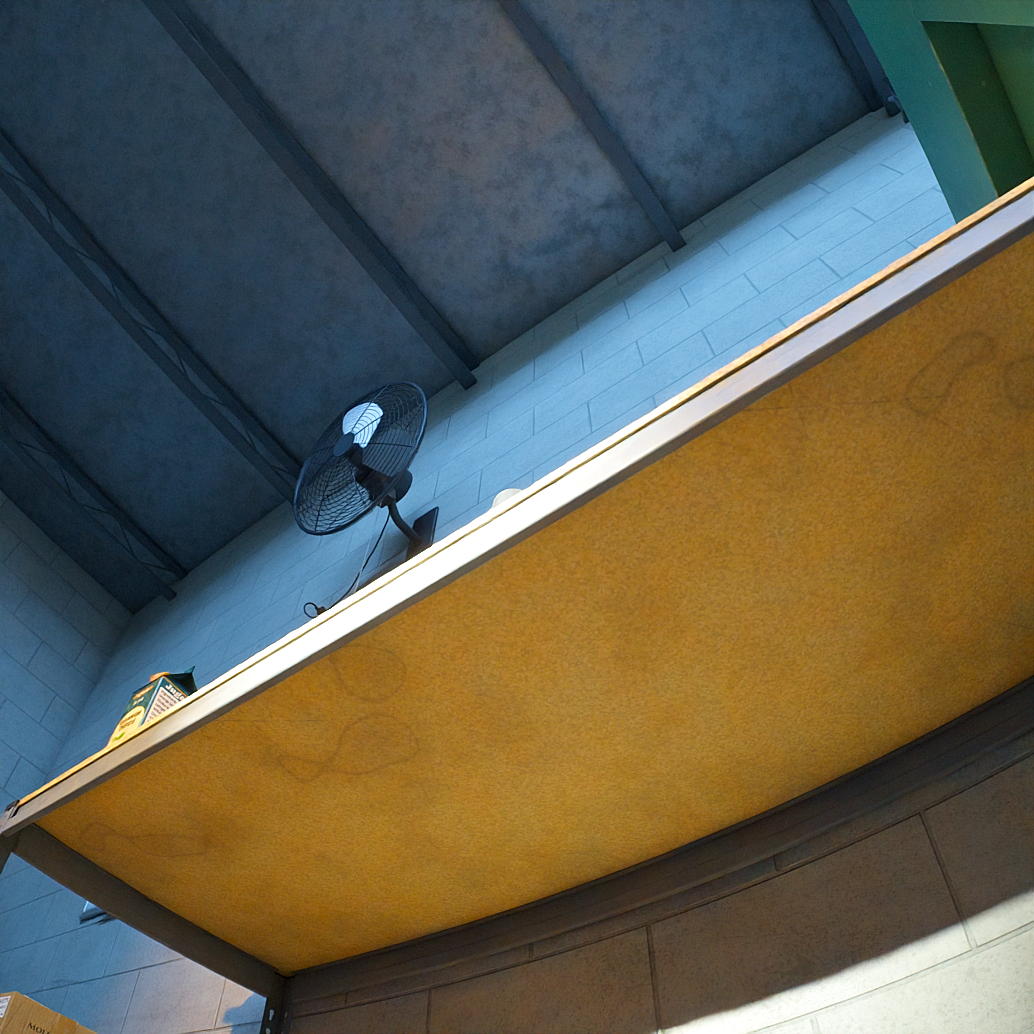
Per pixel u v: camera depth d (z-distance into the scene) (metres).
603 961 0.979
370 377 3.362
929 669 0.848
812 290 2.040
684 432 0.613
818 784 0.952
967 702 0.885
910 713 0.888
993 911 0.725
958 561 0.765
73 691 3.430
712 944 0.909
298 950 1.186
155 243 3.000
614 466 0.637
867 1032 0.707
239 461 3.558
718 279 2.473
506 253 3.100
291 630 2.488
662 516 0.723
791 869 0.928
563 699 0.846
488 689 0.835
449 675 0.823
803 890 0.894
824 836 0.936
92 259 2.942
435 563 0.727
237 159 2.846
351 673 0.820
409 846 0.998
